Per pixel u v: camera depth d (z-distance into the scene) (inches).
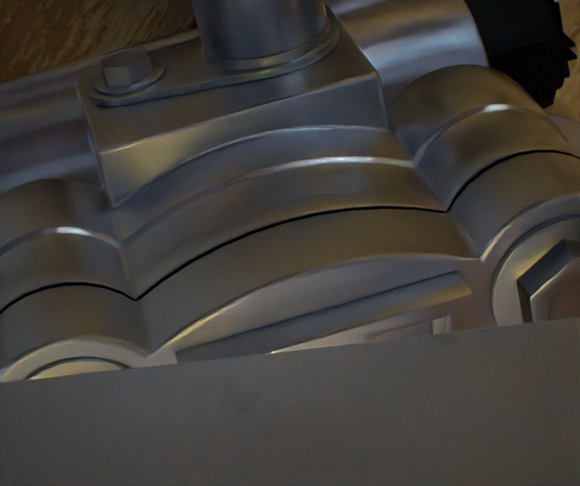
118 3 16.55
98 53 16.96
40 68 17.19
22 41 17.01
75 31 16.84
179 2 16.44
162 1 16.46
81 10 16.67
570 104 16.45
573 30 15.92
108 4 16.58
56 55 17.06
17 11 16.79
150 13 16.57
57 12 16.73
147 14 16.58
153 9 16.53
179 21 16.57
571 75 16.24
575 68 16.18
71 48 16.97
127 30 16.74
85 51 16.97
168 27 16.64
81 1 16.60
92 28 16.78
